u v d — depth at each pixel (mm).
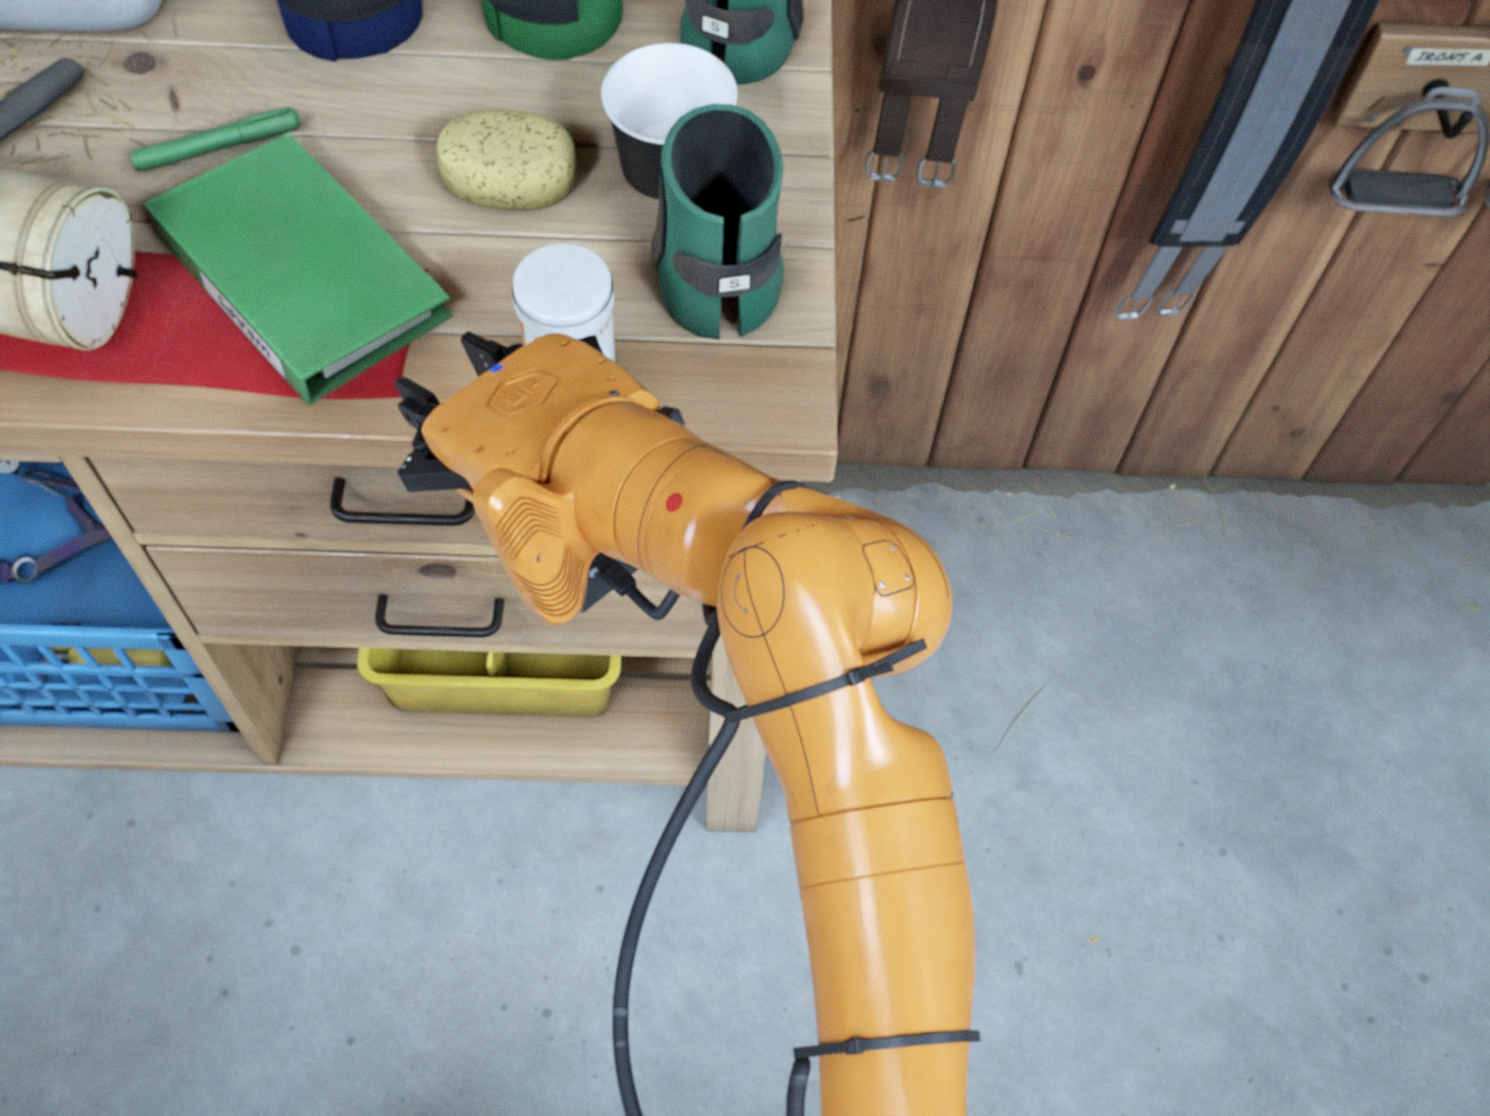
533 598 754
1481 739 1920
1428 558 2046
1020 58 1442
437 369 1059
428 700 1665
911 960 588
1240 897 1807
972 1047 1710
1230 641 1973
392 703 1711
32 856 1772
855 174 1581
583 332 972
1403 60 1410
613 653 1412
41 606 1743
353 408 1040
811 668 610
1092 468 2068
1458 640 1987
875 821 601
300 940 1737
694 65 1128
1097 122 1512
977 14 1319
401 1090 1663
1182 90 1474
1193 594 2004
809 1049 597
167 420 1030
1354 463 2048
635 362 1069
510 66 1204
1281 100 1402
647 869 661
